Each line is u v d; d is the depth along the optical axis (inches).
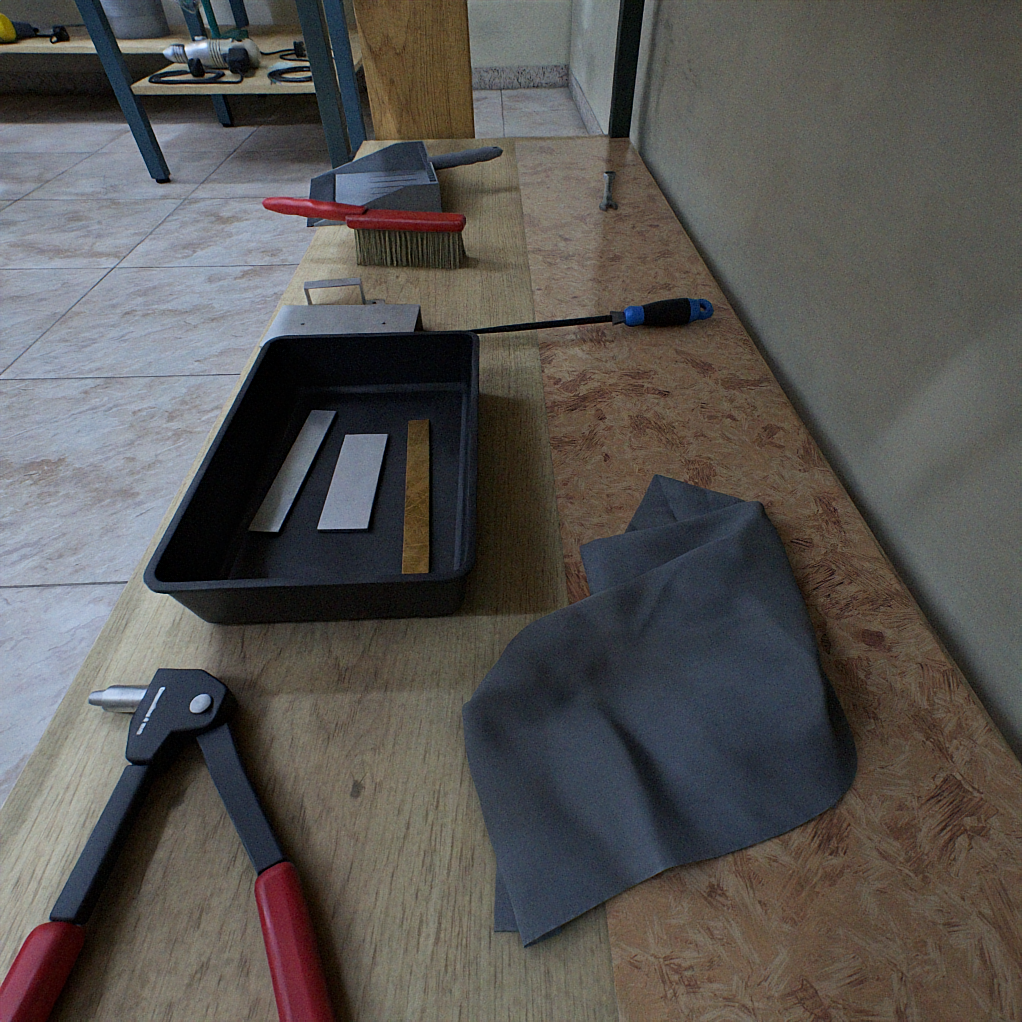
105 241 54.58
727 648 14.14
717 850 11.95
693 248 33.33
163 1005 10.65
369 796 12.96
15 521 29.51
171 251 52.87
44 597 26.18
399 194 36.40
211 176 67.65
